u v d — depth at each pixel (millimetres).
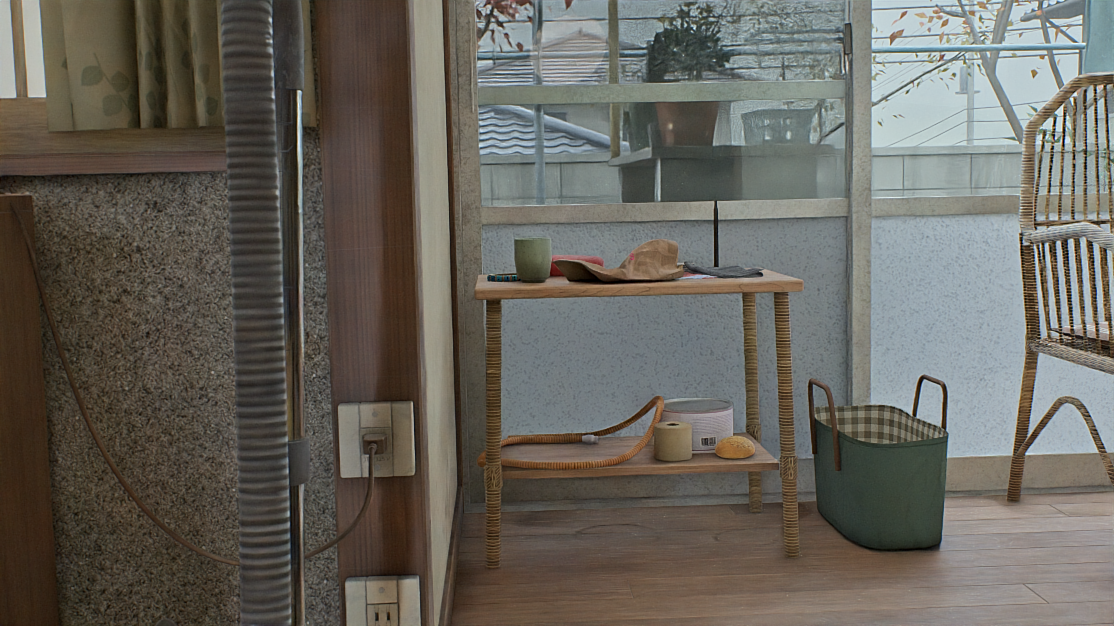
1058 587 2181
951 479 2846
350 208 1410
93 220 1410
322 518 1456
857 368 2809
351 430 1416
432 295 1962
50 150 1397
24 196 1347
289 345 1164
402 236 1416
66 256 1412
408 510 1447
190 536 1450
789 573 2293
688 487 2855
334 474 1441
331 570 1462
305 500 1453
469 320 2791
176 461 1441
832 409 2482
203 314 1426
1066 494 2821
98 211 1409
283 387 981
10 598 1279
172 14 1296
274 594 968
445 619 1908
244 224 964
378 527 1447
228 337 1430
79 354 1423
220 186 1413
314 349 1436
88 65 1276
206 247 1419
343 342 1424
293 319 1164
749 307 2664
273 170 974
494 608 2136
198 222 1416
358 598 1435
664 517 2702
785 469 2371
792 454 2372
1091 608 2071
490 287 2307
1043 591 2162
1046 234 2478
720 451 2441
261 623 964
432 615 1528
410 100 1403
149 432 1436
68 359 1423
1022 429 2716
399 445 1420
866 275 2789
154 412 1434
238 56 957
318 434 1446
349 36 1391
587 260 2542
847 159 2802
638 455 2489
